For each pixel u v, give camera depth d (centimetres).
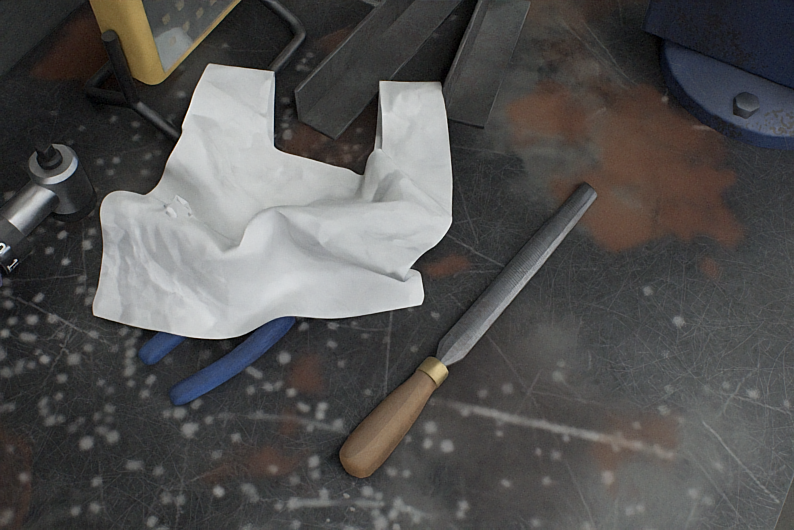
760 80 77.9
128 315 67.8
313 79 76.9
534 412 65.4
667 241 73.0
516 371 67.0
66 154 69.8
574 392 66.3
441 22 84.9
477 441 64.3
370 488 62.5
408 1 85.1
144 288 67.9
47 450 63.8
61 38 83.9
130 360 67.3
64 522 61.2
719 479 63.1
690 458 63.8
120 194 67.3
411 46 83.3
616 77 82.0
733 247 72.8
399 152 76.5
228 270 64.5
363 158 77.1
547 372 67.1
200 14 74.5
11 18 80.1
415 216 66.9
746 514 61.9
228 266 64.2
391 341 68.3
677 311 69.8
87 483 62.6
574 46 83.9
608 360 67.6
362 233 63.2
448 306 69.8
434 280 71.0
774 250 72.7
